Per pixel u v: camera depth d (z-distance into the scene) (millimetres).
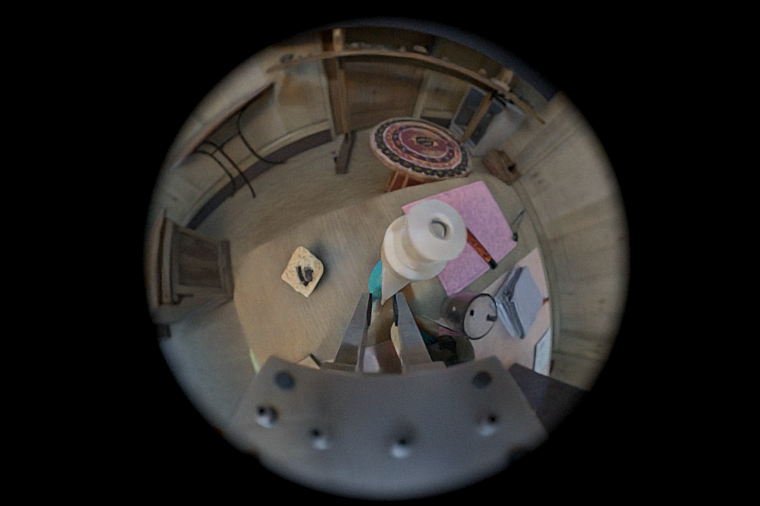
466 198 381
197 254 518
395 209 356
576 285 774
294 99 577
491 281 351
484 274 352
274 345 269
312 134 1022
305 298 301
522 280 297
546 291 373
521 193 1313
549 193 914
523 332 262
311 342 284
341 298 310
